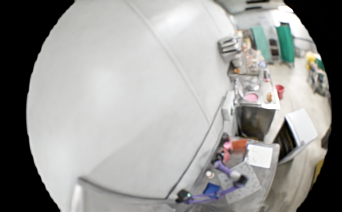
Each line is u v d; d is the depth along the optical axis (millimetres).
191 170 628
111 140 263
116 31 203
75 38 88
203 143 690
